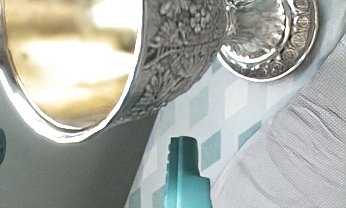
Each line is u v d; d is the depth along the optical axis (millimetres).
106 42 178
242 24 197
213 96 265
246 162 252
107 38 179
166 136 300
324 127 216
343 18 203
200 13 120
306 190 229
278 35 212
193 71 130
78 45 170
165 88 120
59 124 134
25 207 452
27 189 437
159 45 106
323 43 212
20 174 416
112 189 578
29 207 457
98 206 575
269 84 236
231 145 261
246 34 204
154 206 320
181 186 118
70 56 167
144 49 102
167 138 299
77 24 171
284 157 235
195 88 274
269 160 241
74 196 514
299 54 214
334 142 214
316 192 225
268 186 244
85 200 539
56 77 158
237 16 193
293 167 232
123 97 103
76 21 170
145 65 105
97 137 480
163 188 310
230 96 256
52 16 162
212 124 269
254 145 247
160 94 123
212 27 130
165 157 304
